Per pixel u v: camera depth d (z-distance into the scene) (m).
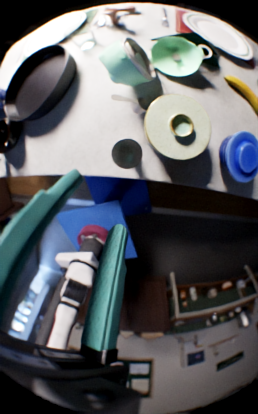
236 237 1.340
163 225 1.294
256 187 0.302
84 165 0.317
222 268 1.685
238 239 1.357
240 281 1.485
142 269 1.694
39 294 2.193
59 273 2.046
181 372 0.564
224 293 1.709
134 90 0.217
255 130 0.214
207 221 1.240
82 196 1.188
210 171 0.301
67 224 0.558
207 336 1.040
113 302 0.062
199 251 1.470
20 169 0.323
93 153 0.301
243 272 1.818
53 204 0.053
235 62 0.104
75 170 0.077
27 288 1.564
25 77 0.147
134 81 0.160
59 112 0.241
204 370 0.485
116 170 0.321
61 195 0.060
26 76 0.146
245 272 1.828
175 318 1.053
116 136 0.278
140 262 1.613
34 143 0.282
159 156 0.296
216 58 0.120
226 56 0.101
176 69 0.170
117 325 0.054
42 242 1.616
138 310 1.241
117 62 0.113
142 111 0.219
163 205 1.182
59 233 1.469
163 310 1.241
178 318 1.049
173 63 0.160
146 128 0.201
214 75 0.160
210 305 1.547
